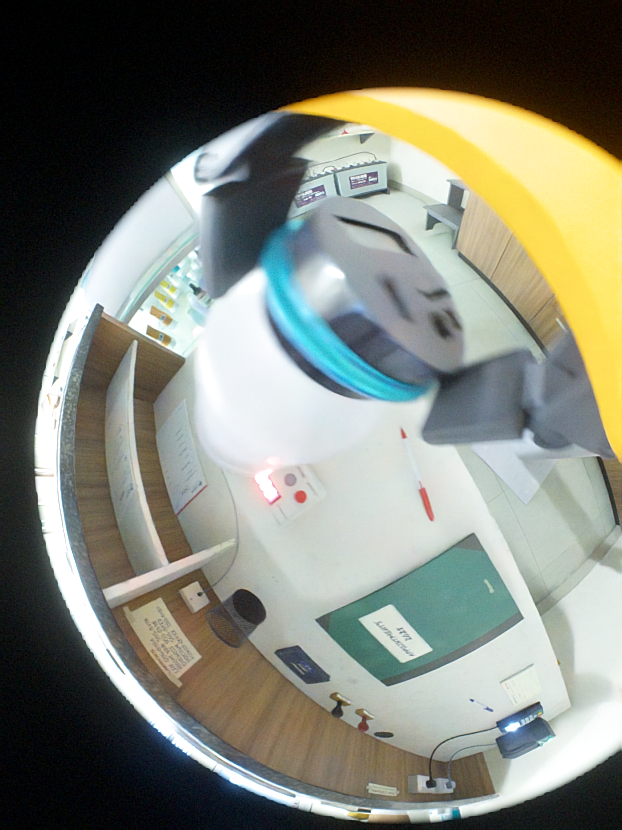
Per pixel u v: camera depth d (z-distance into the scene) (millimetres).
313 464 331
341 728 262
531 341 1142
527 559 1070
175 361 311
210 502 325
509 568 325
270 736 121
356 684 306
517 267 819
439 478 332
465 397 69
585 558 1070
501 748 214
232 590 315
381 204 1224
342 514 328
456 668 311
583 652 524
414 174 945
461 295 1153
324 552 324
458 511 330
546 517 1084
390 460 333
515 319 1150
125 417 158
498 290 1122
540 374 51
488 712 297
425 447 335
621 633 440
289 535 325
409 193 1232
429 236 1190
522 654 312
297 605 317
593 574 929
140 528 152
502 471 1083
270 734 126
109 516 134
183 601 222
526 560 1069
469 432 63
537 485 1081
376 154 746
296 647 302
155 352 242
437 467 333
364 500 329
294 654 294
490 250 874
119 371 165
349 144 524
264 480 298
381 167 847
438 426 73
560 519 1084
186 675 108
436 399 82
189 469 320
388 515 328
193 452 322
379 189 1127
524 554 1071
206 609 264
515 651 313
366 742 252
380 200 1231
